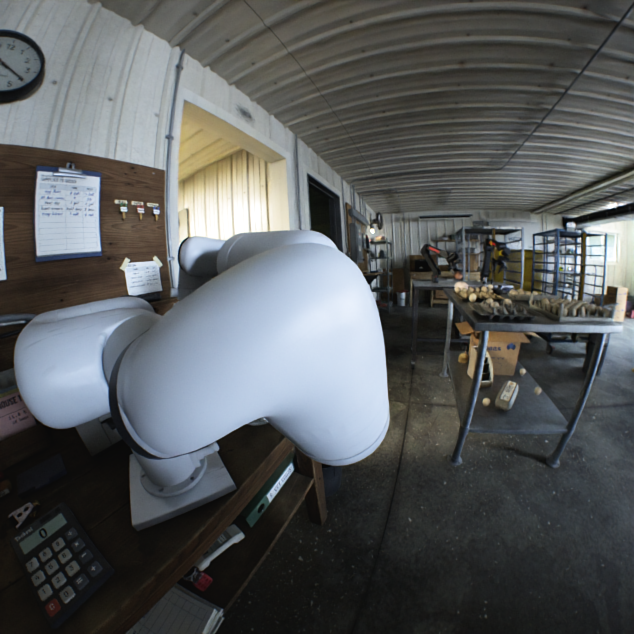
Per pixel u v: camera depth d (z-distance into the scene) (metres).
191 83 0.751
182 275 0.398
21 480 0.140
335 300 0.068
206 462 0.314
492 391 1.168
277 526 0.453
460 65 0.787
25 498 0.123
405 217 5.299
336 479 0.866
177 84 0.659
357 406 0.094
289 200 1.717
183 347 0.057
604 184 1.572
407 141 1.874
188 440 0.059
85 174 0.445
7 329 0.287
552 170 1.833
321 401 0.078
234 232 2.098
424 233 5.198
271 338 0.058
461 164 2.263
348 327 0.072
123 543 0.145
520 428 0.808
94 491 0.206
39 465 0.190
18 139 0.227
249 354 0.056
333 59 0.870
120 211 0.607
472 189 3.146
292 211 1.770
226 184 2.025
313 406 0.079
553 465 0.706
